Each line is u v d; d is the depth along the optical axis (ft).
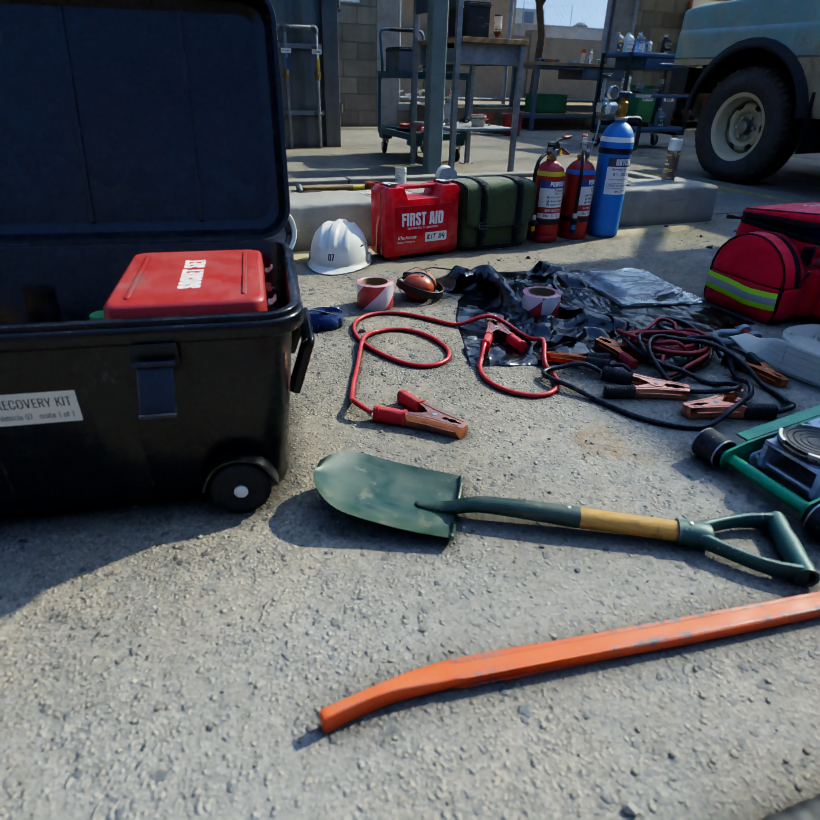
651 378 4.532
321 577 2.782
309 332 3.291
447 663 2.306
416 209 7.462
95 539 2.966
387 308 5.986
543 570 2.859
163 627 2.509
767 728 2.184
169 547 2.930
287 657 2.396
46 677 2.290
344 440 3.830
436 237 7.781
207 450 3.022
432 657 2.414
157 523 3.083
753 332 5.345
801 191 13.622
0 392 2.629
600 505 3.311
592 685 2.321
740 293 6.000
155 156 3.799
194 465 3.055
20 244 3.600
